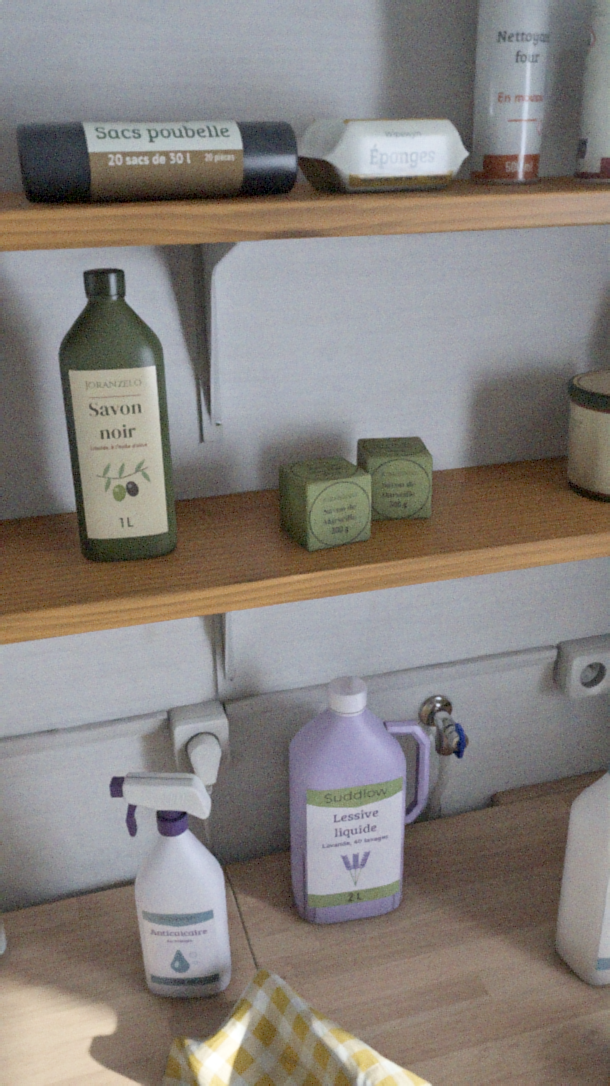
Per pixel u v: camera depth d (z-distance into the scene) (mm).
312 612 1165
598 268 1098
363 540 938
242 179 770
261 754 1226
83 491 873
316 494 896
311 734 1078
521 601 1251
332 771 1054
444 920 1146
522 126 879
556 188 845
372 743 1063
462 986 1059
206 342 995
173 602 847
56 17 851
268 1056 956
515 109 873
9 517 1012
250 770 1230
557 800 1345
